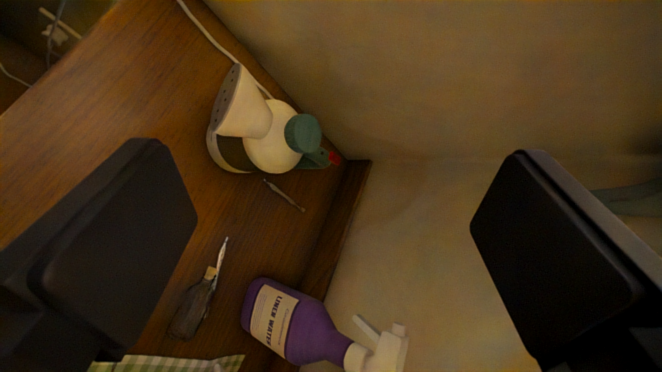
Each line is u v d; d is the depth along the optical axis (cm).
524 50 32.5
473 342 39.8
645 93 32.1
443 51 36.4
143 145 6.2
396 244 54.6
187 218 7.8
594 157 42.7
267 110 33.5
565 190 5.4
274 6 39.8
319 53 44.6
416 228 53.9
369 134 60.1
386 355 32.4
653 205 33.9
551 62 32.7
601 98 34.4
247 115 30.3
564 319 5.1
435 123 49.3
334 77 48.3
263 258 51.8
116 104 33.9
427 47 36.7
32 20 69.8
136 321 5.9
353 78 46.8
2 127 27.4
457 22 32.5
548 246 5.4
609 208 37.4
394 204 59.6
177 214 7.3
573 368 5.1
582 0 26.7
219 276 45.2
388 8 34.0
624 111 34.9
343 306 54.2
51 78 29.7
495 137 46.8
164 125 38.0
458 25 32.7
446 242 49.2
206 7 41.6
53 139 30.0
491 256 7.3
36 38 78.1
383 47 39.2
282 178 54.4
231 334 47.4
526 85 36.4
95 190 5.0
